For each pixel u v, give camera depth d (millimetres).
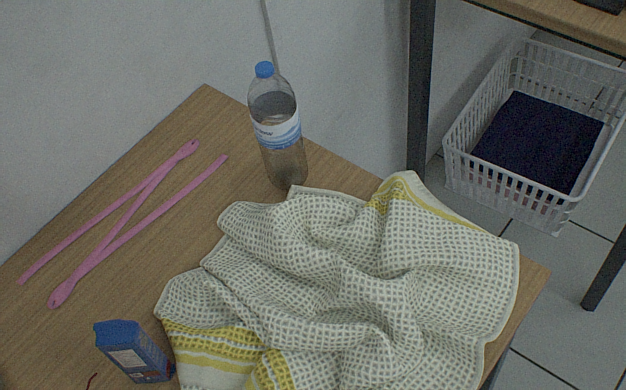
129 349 531
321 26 1010
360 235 644
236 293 613
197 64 816
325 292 626
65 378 623
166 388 606
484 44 1700
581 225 1627
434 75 1511
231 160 759
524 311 611
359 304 587
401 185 676
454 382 575
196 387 581
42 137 674
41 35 615
